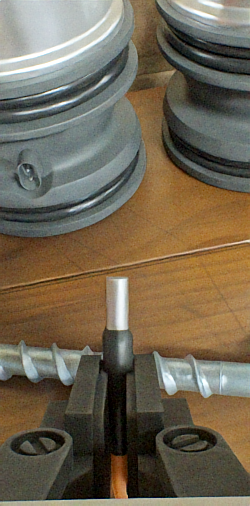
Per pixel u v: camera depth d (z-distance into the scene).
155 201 0.233
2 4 0.160
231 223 0.220
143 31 0.335
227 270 0.204
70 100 0.186
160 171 0.246
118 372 0.124
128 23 0.194
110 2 0.191
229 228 0.218
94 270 0.210
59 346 0.188
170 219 0.225
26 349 0.174
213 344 0.183
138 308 0.196
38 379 0.174
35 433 0.098
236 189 0.230
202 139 0.224
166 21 0.201
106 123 0.219
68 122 0.187
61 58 0.175
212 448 0.090
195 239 0.216
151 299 0.198
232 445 0.159
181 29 0.194
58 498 0.083
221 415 0.166
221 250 0.211
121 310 0.126
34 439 0.098
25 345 0.176
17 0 0.160
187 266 0.207
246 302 0.193
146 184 0.241
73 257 0.216
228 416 0.165
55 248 0.220
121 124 0.231
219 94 0.212
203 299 0.196
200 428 0.097
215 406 0.168
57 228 0.221
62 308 0.199
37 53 0.173
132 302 0.198
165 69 0.358
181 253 0.212
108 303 0.127
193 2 0.190
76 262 0.214
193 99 0.233
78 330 0.192
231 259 0.207
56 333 0.192
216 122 0.225
